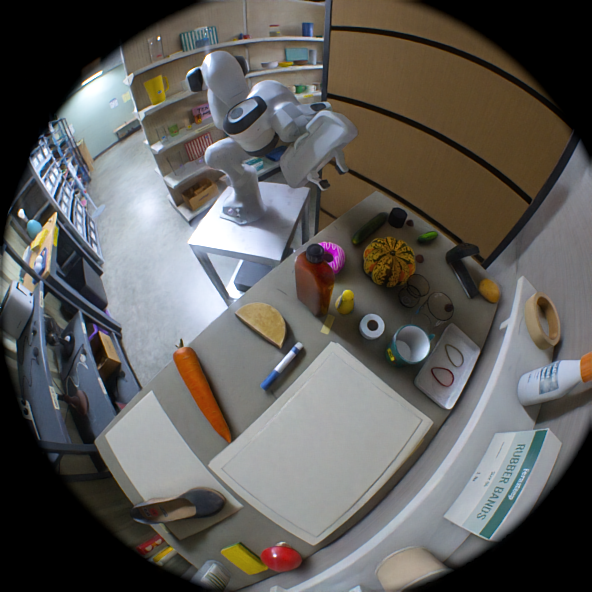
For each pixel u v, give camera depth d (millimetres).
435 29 228
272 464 378
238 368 504
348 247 673
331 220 1330
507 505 71
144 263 1686
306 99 1953
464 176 590
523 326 239
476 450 167
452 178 633
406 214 690
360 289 608
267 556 225
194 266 1667
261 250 886
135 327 1407
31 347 400
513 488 83
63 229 1013
